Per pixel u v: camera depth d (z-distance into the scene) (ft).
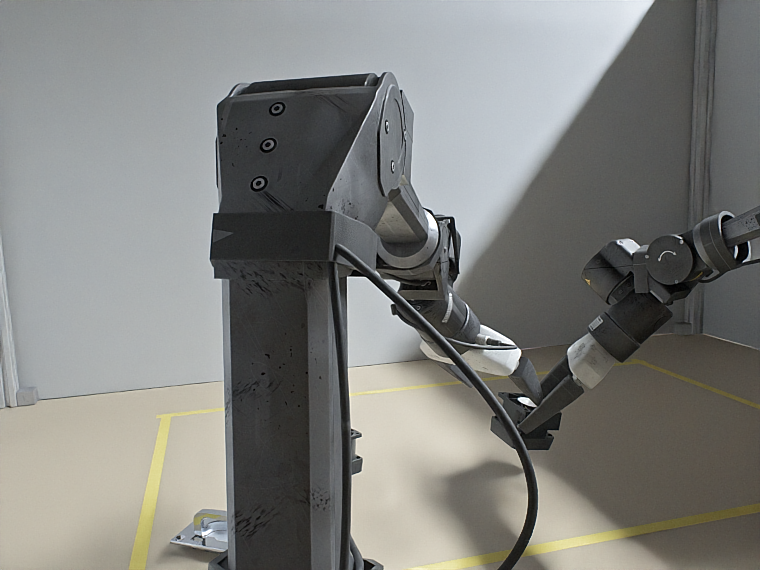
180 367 4.172
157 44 3.878
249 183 0.957
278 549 0.937
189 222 4.065
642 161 4.862
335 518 0.958
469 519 2.400
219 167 0.994
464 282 4.614
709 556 2.118
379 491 2.643
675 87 4.850
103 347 4.031
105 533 2.384
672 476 2.692
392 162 1.060
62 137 3.811
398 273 1.873
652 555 2.134
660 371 4.150
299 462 0.922
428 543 2.248
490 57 4.437
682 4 4.770
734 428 3.179
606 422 3.311
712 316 4.994
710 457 2.861
